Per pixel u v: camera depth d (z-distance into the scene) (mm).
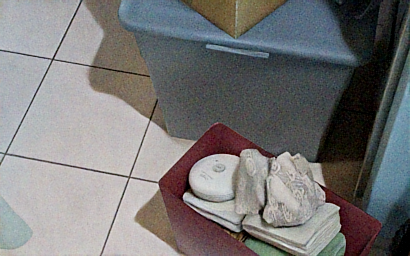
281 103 1473
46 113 1769
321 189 1267
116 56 1877
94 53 1885
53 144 1712
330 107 1443
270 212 1239
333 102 1426
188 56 1401
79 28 1940
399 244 1179
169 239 1553
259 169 1248
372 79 1808
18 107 1782
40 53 1889
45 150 1702
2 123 1754
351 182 1628
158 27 1317
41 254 1541
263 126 1569
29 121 1755
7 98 1800
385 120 1262
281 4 1344
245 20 1278
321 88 1388
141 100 1786
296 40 1296
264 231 1277
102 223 1581
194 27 1315
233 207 1337
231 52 1304
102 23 1950
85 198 1620
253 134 1610
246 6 1250
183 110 1592
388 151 1193
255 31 1312
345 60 1265
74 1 2002
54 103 1787
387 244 1429
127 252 1537
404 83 1087
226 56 1371
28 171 1668
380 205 1337
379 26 1916
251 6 1264
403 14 1384
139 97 1792
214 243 1332
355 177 1636
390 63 1421
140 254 1534
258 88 1445
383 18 1933
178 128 1669
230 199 1337
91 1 2002
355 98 1773
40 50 1895
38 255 1540
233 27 1274
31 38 1921
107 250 1542
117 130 1732
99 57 1876
